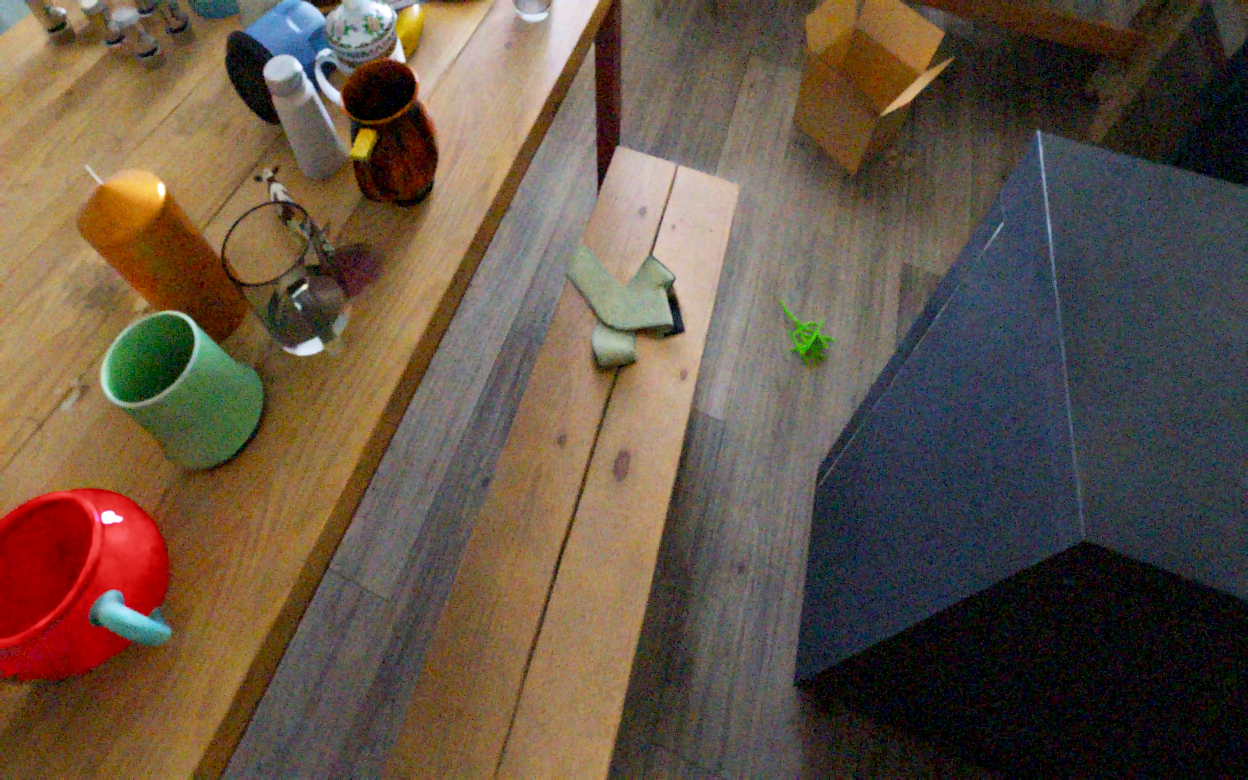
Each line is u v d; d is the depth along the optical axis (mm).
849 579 930
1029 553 487
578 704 712
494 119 729
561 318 964
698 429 1374
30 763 414
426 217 654
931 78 1575
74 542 451
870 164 1795
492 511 816
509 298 1520
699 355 942
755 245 1631
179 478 510
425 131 605
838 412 1407
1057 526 460
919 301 1566
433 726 695
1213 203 586
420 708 703
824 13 1704
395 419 573
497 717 702
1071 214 573
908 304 1560
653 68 1961
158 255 485
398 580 1196
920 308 1556
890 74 1800
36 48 756
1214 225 573
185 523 492
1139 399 481
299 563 481
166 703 433
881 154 1817
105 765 415
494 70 771
